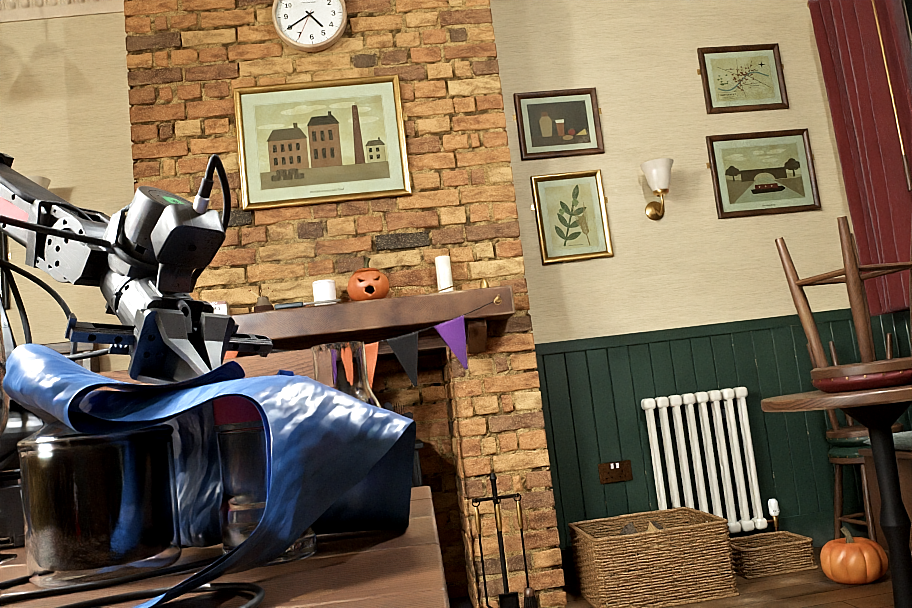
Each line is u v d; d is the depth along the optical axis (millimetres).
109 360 3472
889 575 2990
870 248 3366
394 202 3280
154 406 522
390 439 550
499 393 3220
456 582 3479
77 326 609
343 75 3332
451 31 3393
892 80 3195
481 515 3158
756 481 3532
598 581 2976
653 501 3586
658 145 3805
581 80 3816
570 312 3666
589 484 3573
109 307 736
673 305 3710
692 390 3666
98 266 732
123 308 679
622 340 3662
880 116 3189
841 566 2907
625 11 3882
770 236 3793
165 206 688
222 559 426
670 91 3846
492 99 3370
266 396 510
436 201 3294
